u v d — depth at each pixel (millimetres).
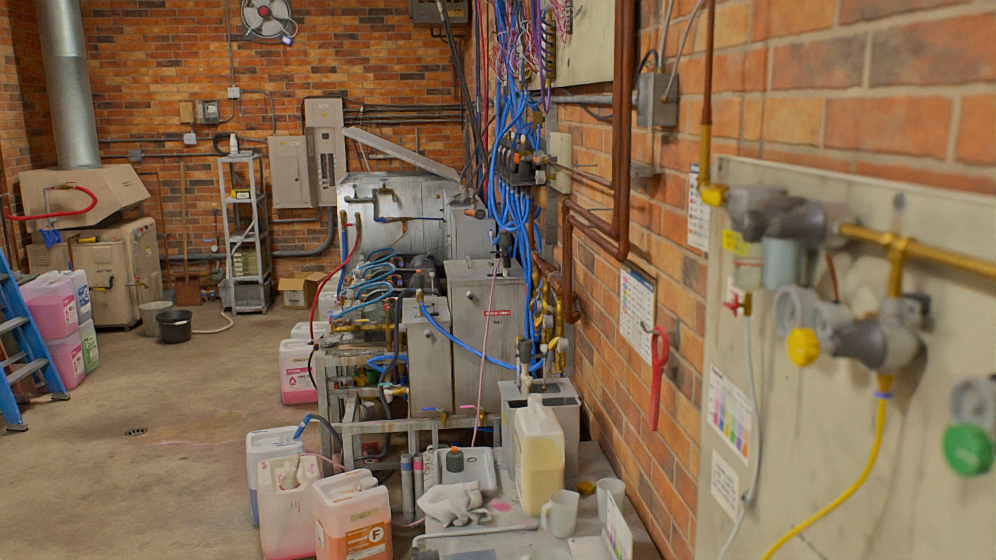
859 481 799
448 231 4471
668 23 1534
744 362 1180
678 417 1635
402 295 3377
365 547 3081
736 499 1231
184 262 7469
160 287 7349
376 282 4495
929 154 805
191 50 7293
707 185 1205
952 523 727
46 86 7040
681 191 1559
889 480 823
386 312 3728
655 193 1727
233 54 7342
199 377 5531
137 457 4277
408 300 3603
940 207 725
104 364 5851
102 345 6324
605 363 2264
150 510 3710
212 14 7242
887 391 765
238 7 7253
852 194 870
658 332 1609
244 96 7438
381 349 3761
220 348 6189
